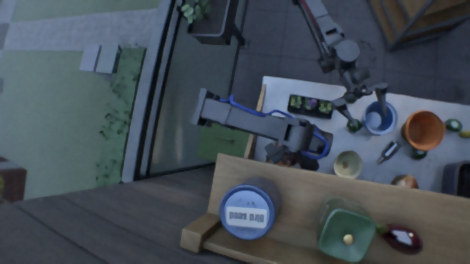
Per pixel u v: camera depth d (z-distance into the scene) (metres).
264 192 0.441
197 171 1.361
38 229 0.391
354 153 0.811
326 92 0.903
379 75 1.635
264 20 1.960
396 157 0.794
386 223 0.448
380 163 0.789
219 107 0.551
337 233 0.388
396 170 0.789
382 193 0.474
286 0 1.920
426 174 0.751
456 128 0.689
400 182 0.739
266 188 0.471
